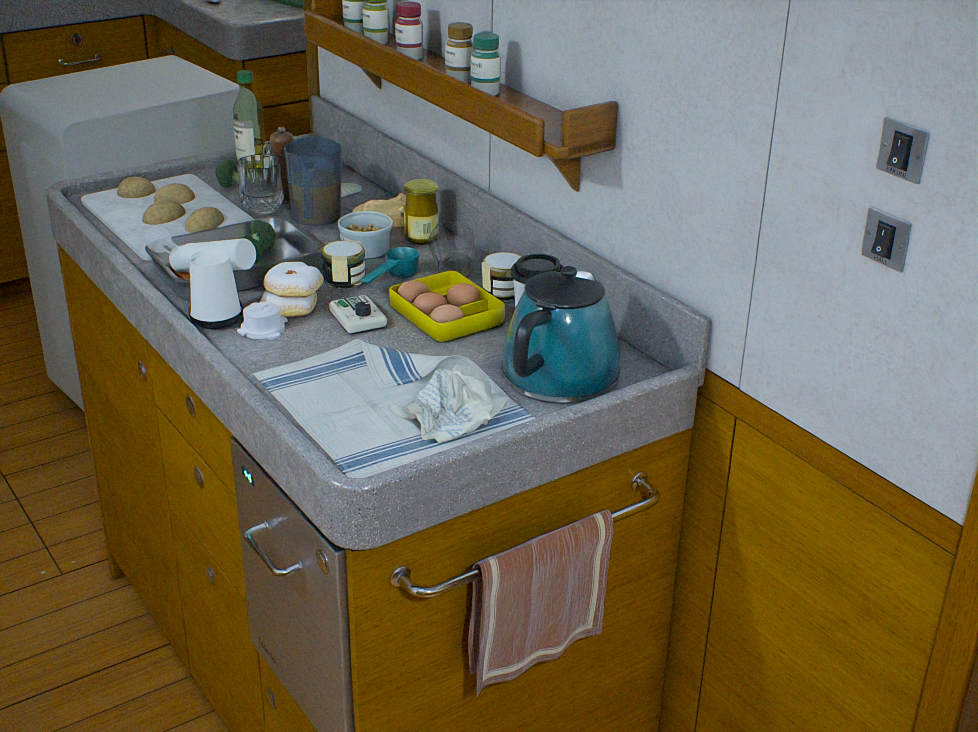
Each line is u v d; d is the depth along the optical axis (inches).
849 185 60.06
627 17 70.11
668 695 84.88
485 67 78.19
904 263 58.56
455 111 78.54
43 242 127.40
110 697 100.63
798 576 70.62
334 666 68.65
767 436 69.83
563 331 69.35
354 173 101.25
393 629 67.55
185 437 82.44
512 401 70.85
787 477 69.19
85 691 101.16
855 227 60.44
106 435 100.77
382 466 65.00
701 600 78.88
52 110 118.83
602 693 81.19
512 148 83.04
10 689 101.21
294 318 79.25
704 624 79.29
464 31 79.77
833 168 60.61
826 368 64.53
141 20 154.52
